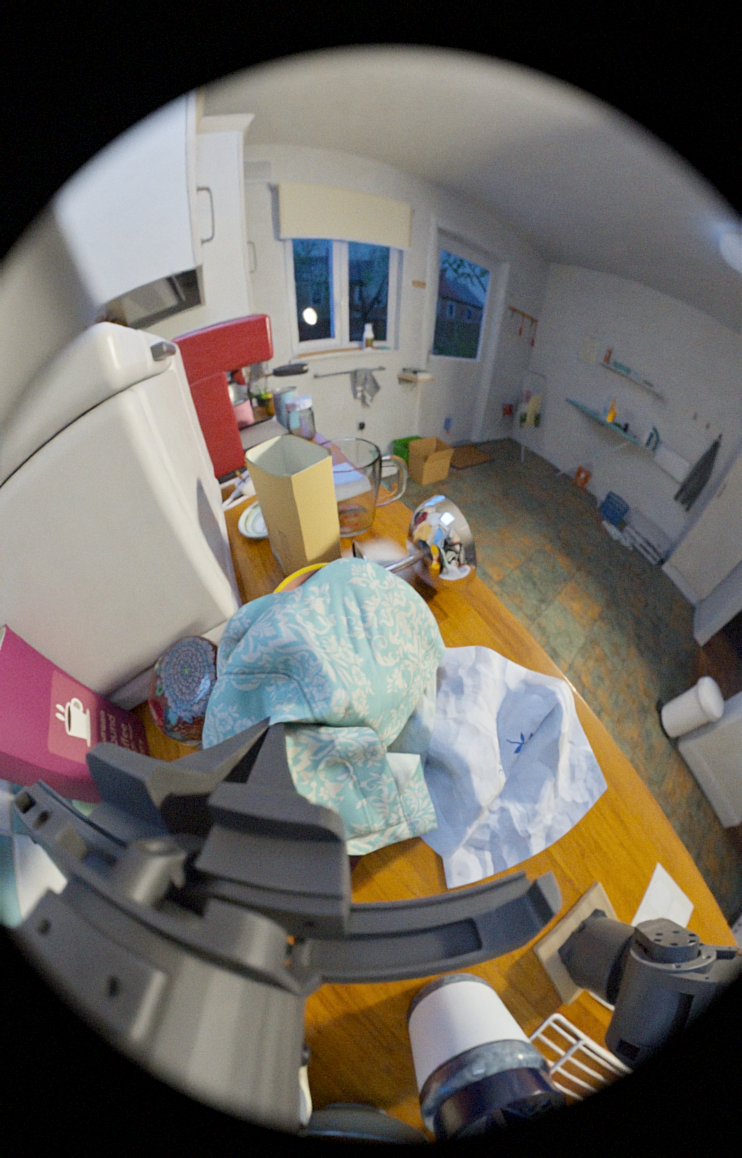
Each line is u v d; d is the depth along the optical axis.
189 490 0.173
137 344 0.076
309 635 0.125
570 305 1.557
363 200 0.650
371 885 0.140
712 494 1.099
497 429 2.997
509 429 3.135
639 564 1.810
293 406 0.491
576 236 0.731
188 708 0.130
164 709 0.126
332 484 0.217
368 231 0.832
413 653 0.179
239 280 0.533
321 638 0.130
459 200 0.783
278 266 0.823
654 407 1.412
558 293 1.568
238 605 0.247
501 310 1.719
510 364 2.311
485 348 2.090
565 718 0.188
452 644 0.273
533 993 0.063
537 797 0.168
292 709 0.107
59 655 0.100
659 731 0.925
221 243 0.382
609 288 1.095
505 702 0.230
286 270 0.899
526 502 2.158
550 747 0.182
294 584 0.189
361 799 0.123
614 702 1.073
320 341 1.374
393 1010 0.068
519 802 0.171
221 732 0.114
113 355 0.054
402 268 1.153
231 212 0.305
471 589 0.318
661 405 1.334
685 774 0.726
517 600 1.478
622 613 1.448
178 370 0.203
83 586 0.101
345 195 0.593
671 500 1.639
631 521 1.945
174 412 0.163
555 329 1.882
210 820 0.052
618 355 1.465
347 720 0.120
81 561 0.093
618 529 2.122
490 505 2.060
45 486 0.055
